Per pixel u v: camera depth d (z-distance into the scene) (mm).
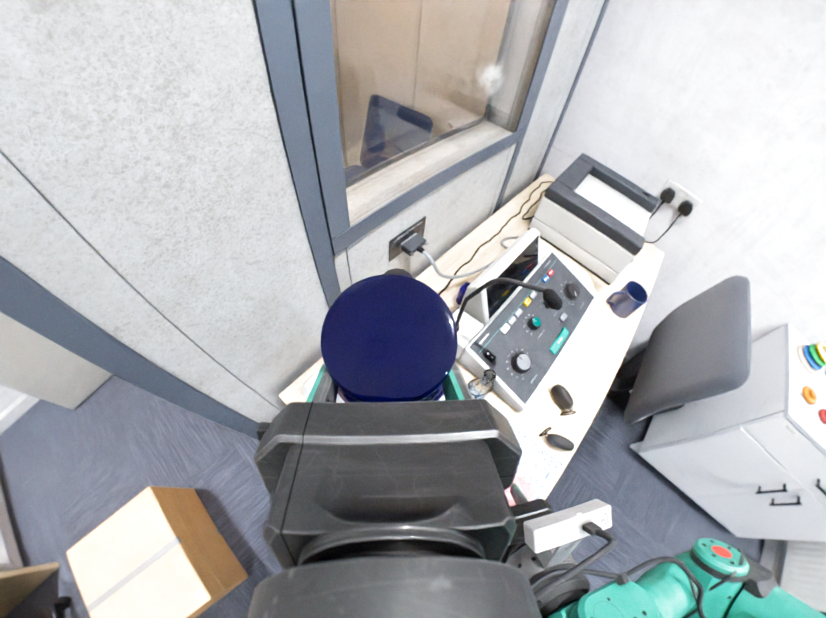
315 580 55
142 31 147
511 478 134
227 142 266
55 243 183
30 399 1103
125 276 258
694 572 277
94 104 153
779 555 955
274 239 408
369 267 667
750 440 748
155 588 674
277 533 78
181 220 278
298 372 710
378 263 686
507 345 701
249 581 947
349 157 1885
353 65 1327
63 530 878
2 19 86
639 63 722
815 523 660
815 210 582
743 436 764
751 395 793
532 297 764
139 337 311
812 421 592
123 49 146
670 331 833
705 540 306
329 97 315
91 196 190
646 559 1069
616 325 840
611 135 945
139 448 1144
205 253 329
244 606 891
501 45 617
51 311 202
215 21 180
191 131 230
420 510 88
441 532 79
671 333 820
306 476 99
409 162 652
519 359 675
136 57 156
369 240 599
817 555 765
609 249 832
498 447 124
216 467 1166
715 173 761
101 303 248
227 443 1228
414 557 60
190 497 1030
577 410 701
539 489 601
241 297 423
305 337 639
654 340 925
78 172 171
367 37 1156
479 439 120
